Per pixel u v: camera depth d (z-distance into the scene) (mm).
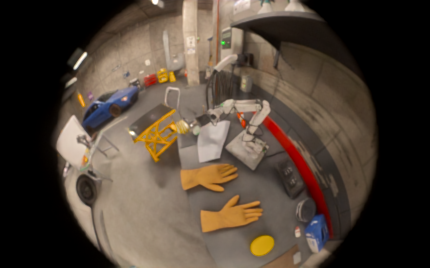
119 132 1747
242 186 350
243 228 235
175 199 981
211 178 337
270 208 277
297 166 380
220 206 298
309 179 295
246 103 307
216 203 306
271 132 546
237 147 463
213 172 349
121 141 1541
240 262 123
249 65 484
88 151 496
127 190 902
